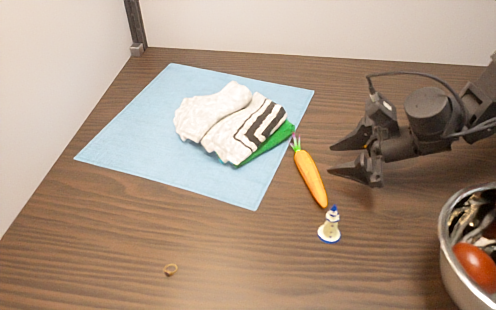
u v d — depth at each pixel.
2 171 0.670
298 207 0.722
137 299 0.597
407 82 1.014
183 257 0.649
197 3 1.061
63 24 0.803
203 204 0.730
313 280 0.616
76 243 0.671
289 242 0.668
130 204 0.732
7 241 0.676
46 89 0.767
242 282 0.615
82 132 0.884
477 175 0.774
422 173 0.780
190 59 1.111
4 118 0.664
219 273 0.627
